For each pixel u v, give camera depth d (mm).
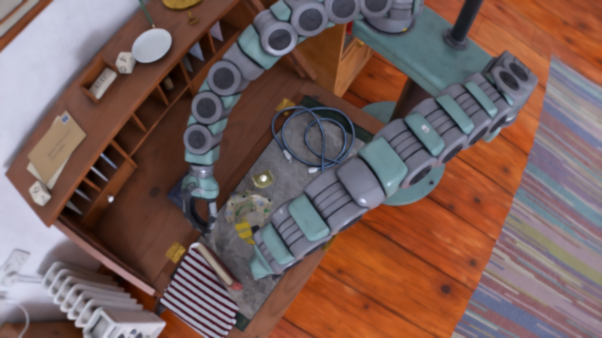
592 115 2031
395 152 623
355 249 1762
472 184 1869
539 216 1792
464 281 1692
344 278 1714
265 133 1130
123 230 1025
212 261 851
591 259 1688
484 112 648
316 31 793
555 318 1581
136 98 856
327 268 1731
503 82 699
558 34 2290
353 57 1736
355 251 1758
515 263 1706
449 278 1700
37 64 763
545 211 1801
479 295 1658
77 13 794
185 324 1629
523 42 2235
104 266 1571
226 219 1035
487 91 680
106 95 861
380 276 1714
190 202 945
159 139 1125
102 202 1010
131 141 1038
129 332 1183
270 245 676
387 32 1140
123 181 1062
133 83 872
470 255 1737
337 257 1749
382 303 1668
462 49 1121
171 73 1115
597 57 2223
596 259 1687
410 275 1712
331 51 1509
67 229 793
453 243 1762
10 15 613
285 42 791
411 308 1655
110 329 1050
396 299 1673
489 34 2242
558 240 1737
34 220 1015
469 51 1123
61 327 1316
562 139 1962
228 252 1004
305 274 988
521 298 1635
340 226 603
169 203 1055
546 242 1737
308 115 1147
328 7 762
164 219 1038
